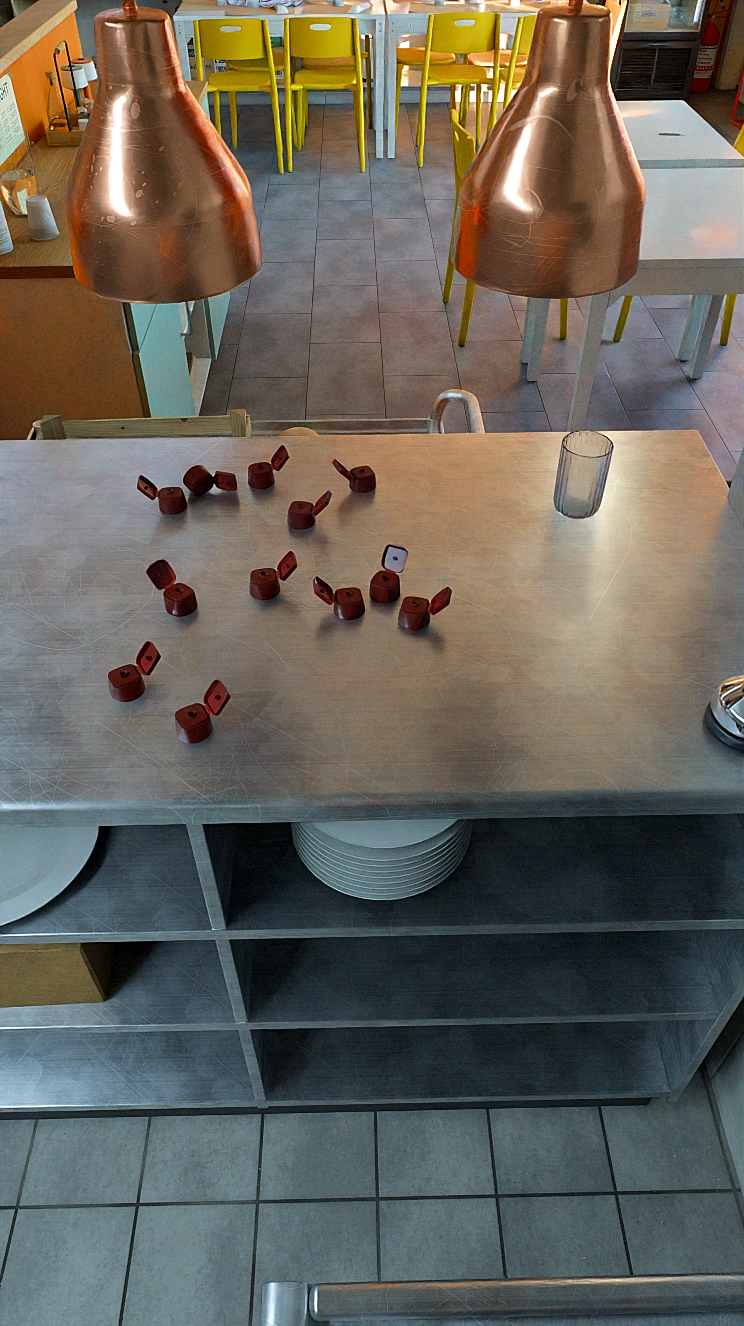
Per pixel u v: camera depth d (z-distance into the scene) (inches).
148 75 28.62
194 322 132.14
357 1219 58.13
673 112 139.81
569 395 135.85
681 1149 61.00
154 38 28.20
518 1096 58.33
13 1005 50.31
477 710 37.59
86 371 88.75
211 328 133.27
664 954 52.64
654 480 49.86
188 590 41.87
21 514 47.85
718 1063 62.59
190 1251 56.91
